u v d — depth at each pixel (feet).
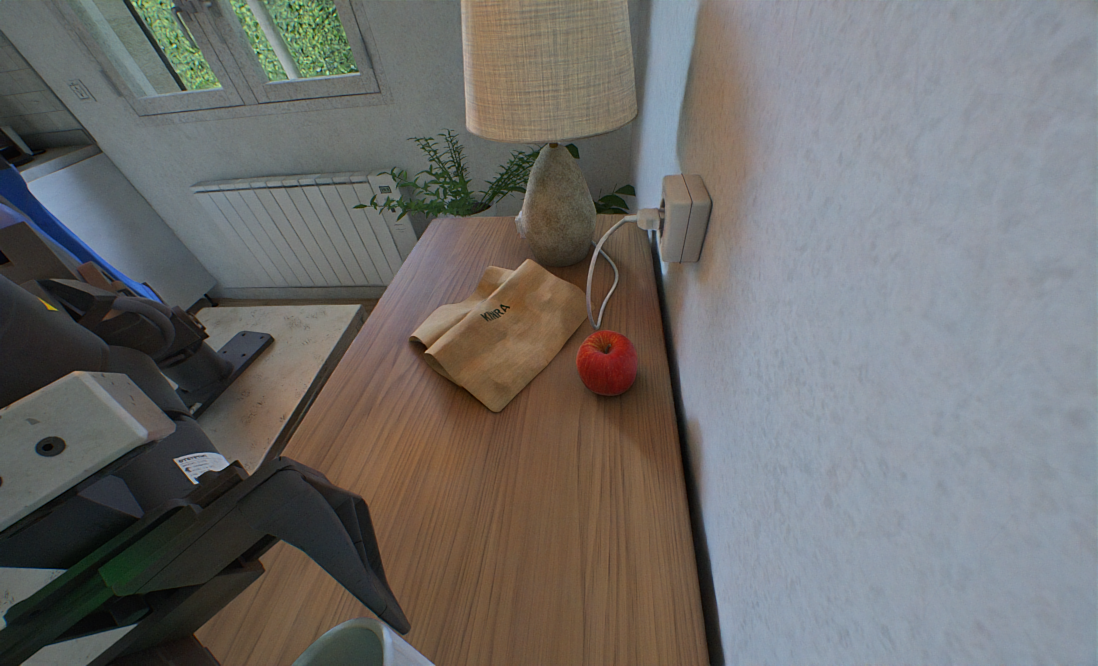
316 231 5.584
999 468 0.313
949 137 0.364
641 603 1.036
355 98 4.503
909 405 0.413
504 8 1.246
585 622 1.015
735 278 0.977
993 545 0.316
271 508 0.435
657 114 2.397
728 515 0.987
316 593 1.103
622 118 1.540
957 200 0.356
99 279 0.624
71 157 4.888
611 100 1.464
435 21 3.885
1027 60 0.292
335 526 0.529
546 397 1.555
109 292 0.577
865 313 0.488
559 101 1.394
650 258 2.203
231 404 1.681
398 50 4.104
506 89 1.397
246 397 1.704
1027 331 0.294
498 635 1.007
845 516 0.517
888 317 0.447
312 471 0.540
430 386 1.638
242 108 4.679
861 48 0.492
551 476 1.316
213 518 0.416
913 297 0.410
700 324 1.315
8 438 0.285
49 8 3.998
